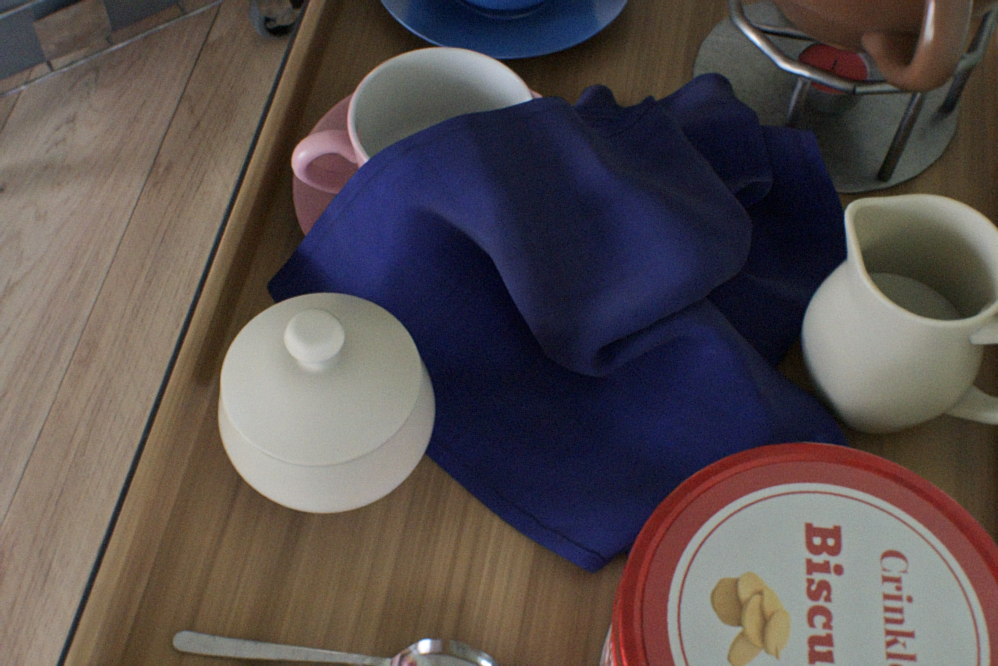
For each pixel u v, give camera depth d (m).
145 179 1.542
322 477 0.512
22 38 1.427
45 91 1.607
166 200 1.526
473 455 0.579
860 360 0.541
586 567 0.544
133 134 1.576
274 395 0.507
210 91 1.615
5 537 1.304
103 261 1.479
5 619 1.260
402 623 0.539
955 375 0.540
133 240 1.496
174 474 0.567
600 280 0.576
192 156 1.561
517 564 0.554
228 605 0.541
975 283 0.551
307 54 0.666
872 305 0.518
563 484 0.572
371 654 0.532
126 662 0.527
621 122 0.635
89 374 1.403
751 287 0.609
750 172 0.633
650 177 0.597
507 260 0.571
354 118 0.594
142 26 1.668
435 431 0.584
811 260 0.631
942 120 0.687
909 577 0.466
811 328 0.565
